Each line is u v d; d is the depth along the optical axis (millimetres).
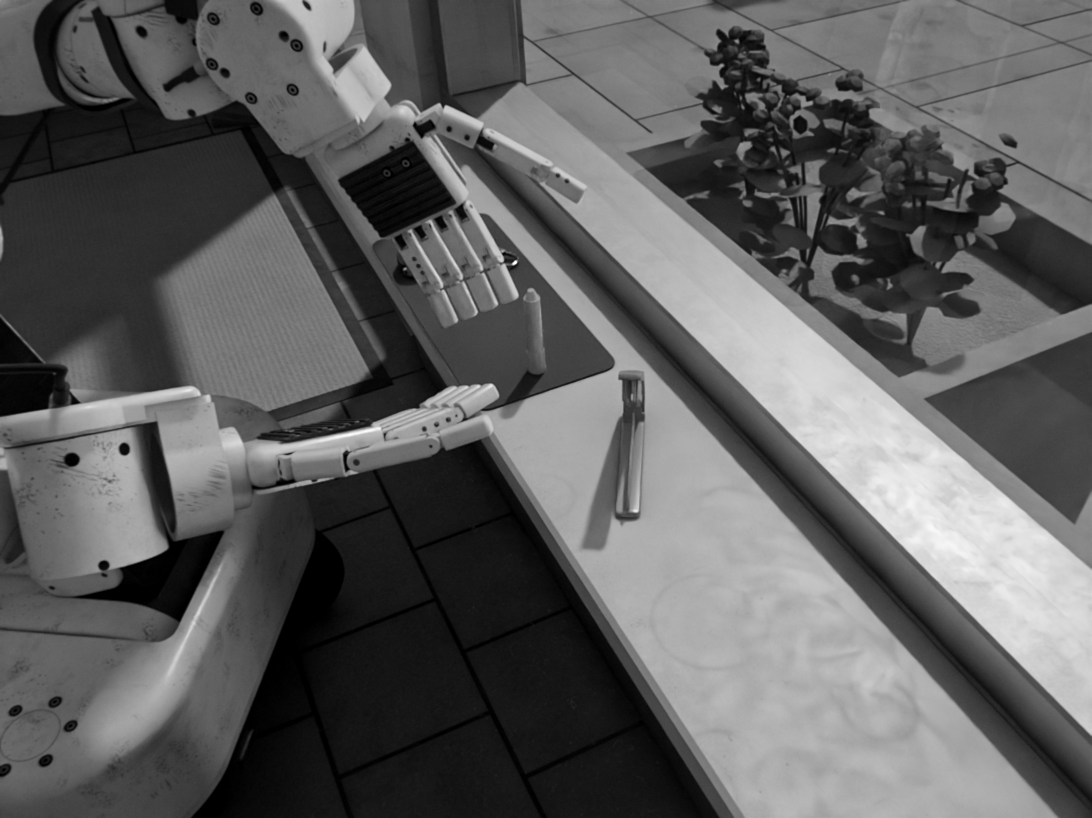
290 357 1822
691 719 613
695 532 732
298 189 2340
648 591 692
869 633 657
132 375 1799
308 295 1978
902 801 566
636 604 683
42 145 2593
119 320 1938
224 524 596
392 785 1173
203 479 574
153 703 839
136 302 1983
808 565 704
